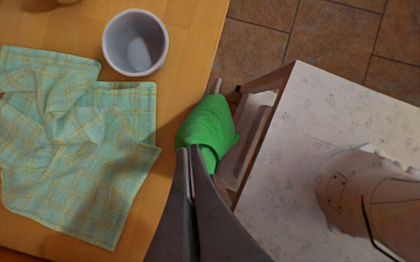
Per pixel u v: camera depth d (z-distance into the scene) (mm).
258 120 1130
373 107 654
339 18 1397
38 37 515
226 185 1216
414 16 1384
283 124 661
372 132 654
